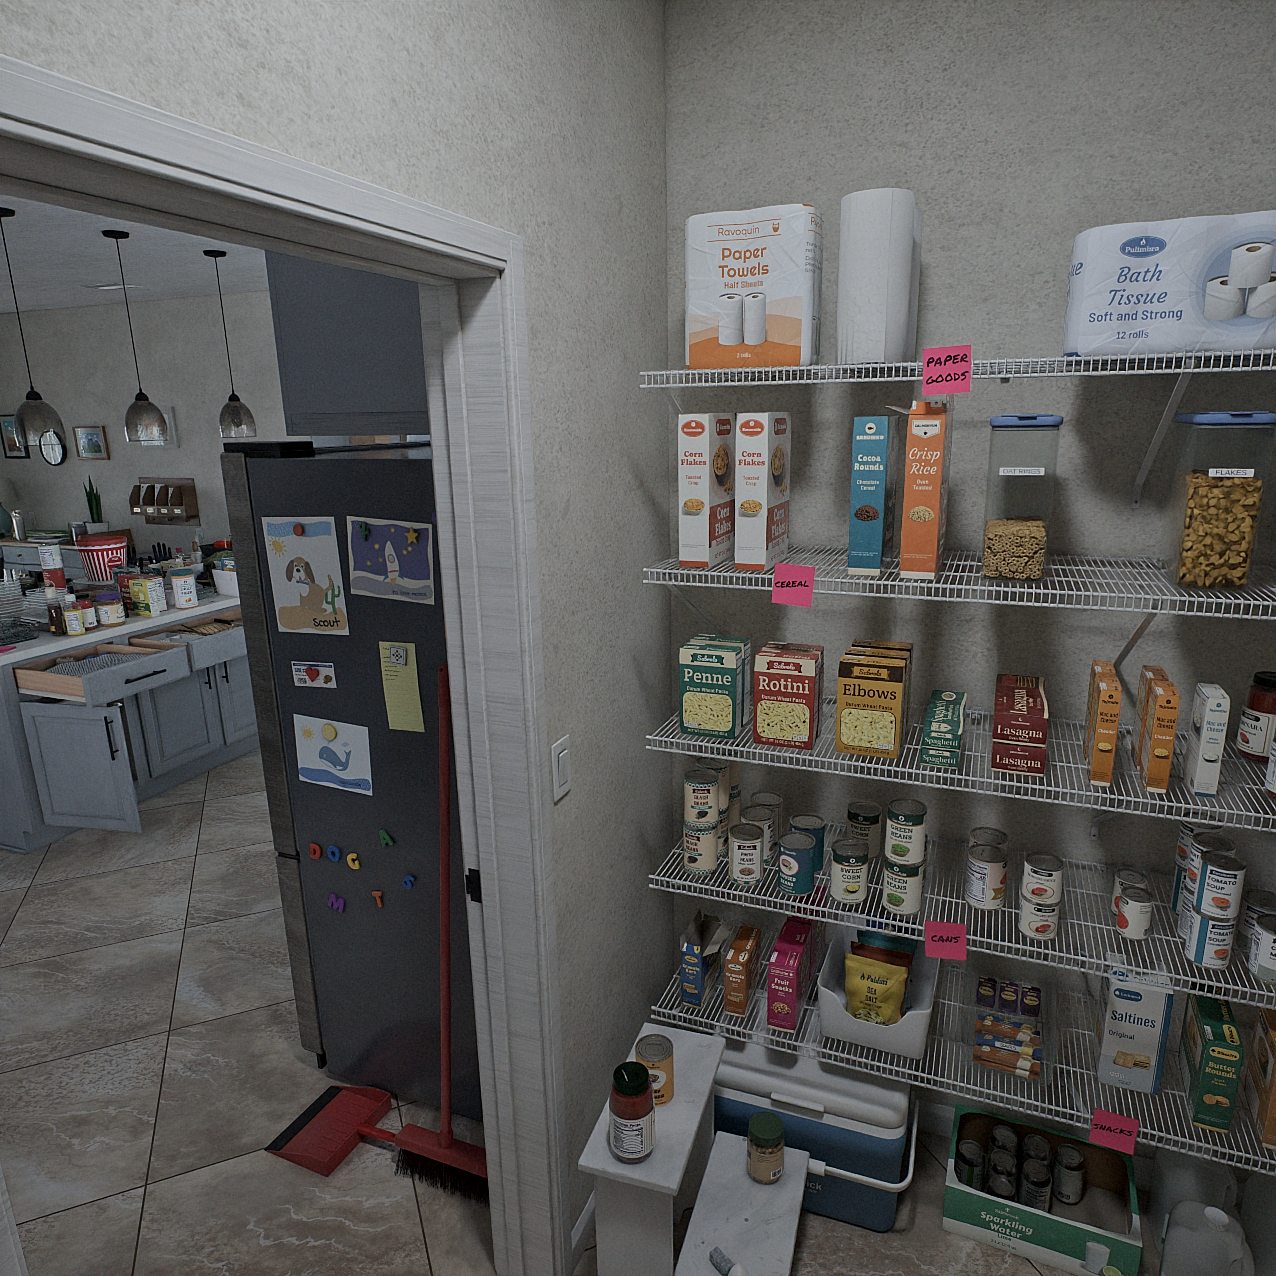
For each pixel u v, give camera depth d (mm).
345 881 2259
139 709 4183
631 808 2055
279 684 2177
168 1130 2320
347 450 2351
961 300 1789
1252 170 1566
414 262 1208
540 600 1557
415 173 1146
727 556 1850
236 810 4214
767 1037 1919
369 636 2032
